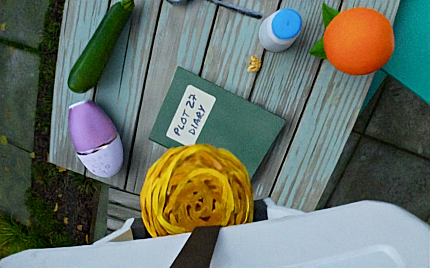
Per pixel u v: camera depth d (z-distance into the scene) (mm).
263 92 434
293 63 415
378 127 1090
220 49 424
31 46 1205
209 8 409
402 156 1108
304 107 439
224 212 137
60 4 1130
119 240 138
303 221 111
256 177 478
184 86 430
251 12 399
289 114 438
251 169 455
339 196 1203
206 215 137
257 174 476
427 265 66
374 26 291
